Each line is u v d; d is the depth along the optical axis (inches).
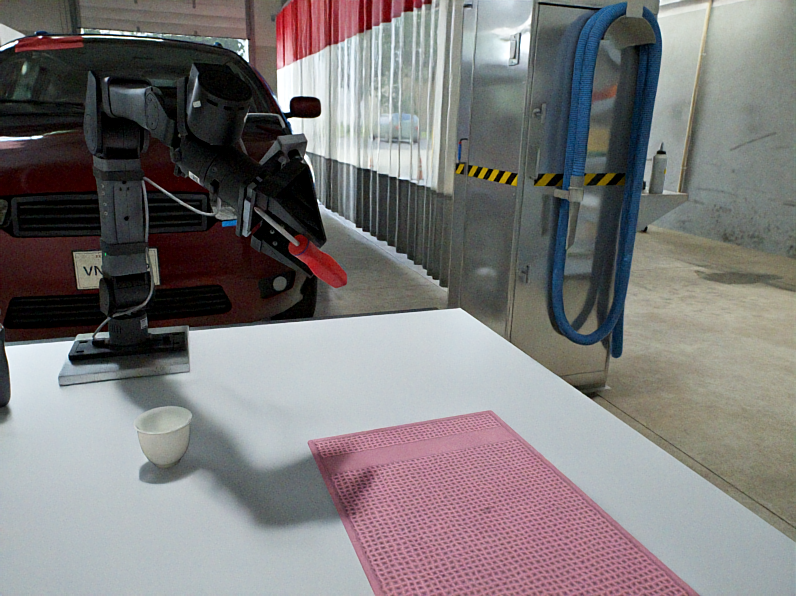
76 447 30.61
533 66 88.74
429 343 46.21
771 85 231.54
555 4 86.82
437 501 26.90
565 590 21.97
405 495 27.27
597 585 22.25
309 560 23.25
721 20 250.73
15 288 91.19
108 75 228.68
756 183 240.51
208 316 103.37
